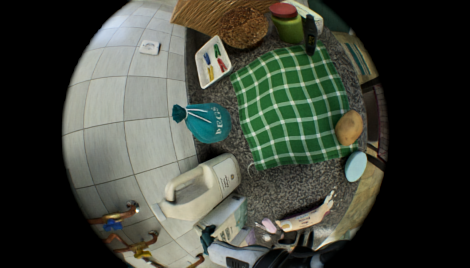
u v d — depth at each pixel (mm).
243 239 262
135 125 203
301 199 201
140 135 214
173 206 150
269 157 260
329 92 133
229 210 267
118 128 161
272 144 251
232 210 265
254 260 51
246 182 321
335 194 126
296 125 204
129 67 167
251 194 314
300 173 206
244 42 188
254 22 117
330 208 126
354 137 78
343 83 97
